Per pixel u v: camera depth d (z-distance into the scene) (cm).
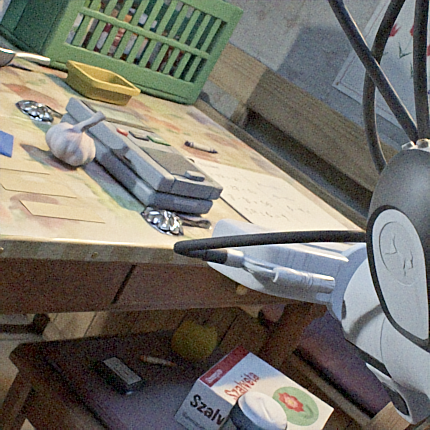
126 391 99.7
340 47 196.9
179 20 136.3
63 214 72.3
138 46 133.2
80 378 99.2
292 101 198.9
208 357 122.4
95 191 82.6
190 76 147.2
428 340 37.5
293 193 128.5
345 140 189.0
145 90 140.6
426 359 41.3
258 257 50.1
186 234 84.9
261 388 105.9
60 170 82.9
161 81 142.2
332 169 196.2
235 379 104.5
